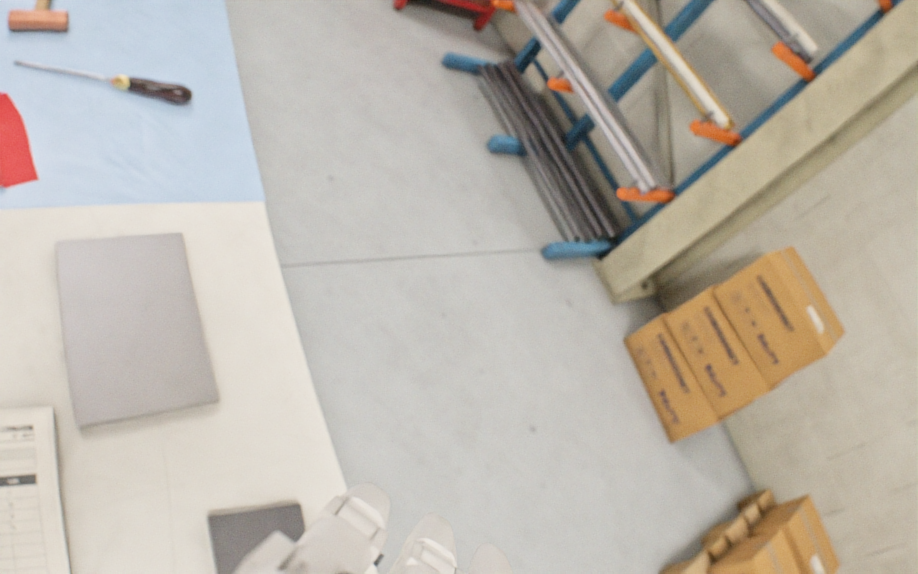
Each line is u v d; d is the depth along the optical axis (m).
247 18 2.167
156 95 0.627
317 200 1.833
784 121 1.728
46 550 0.331
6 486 0.337
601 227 2.514
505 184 2.468
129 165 0.571
